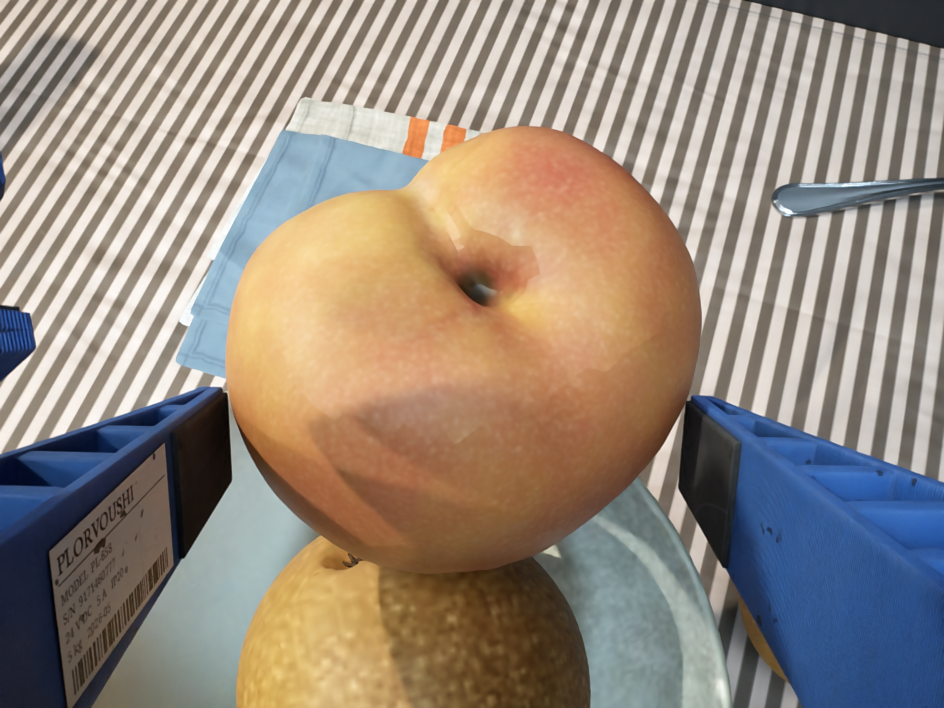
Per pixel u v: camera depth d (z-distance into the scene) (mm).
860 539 84
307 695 159
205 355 422
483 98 488
